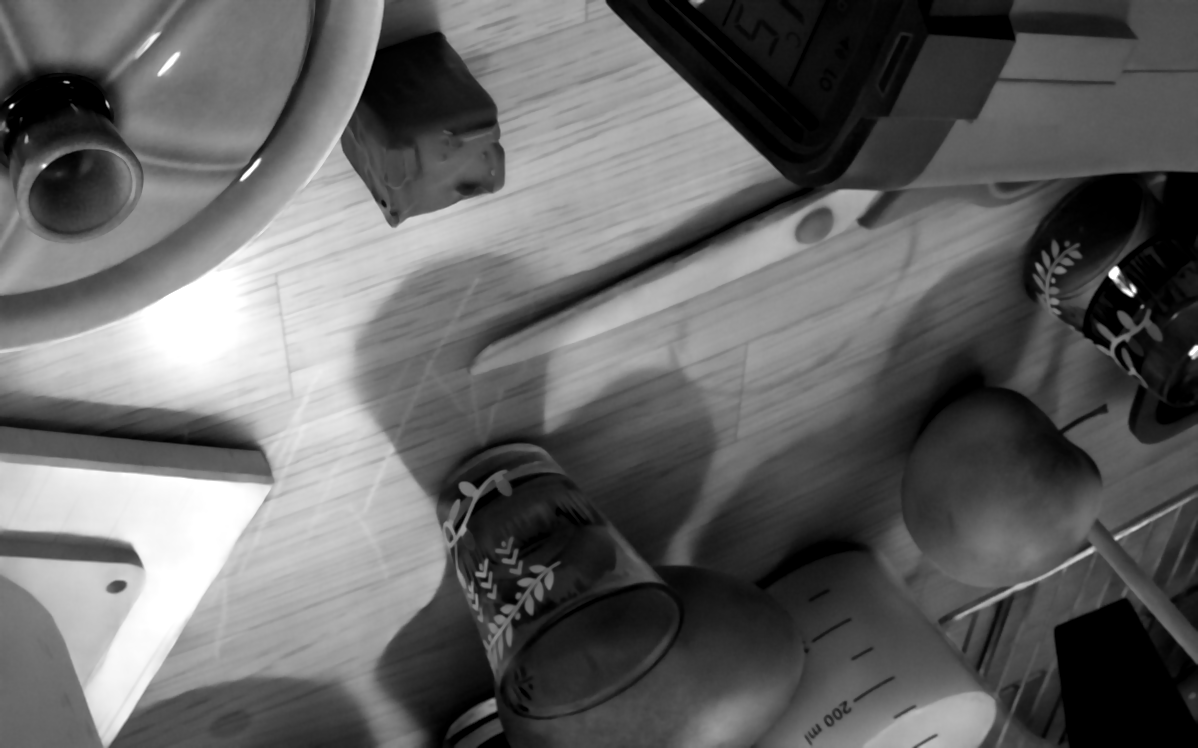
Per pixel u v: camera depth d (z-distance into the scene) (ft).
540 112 1.300
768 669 1.484
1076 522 1.577
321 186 1.268
